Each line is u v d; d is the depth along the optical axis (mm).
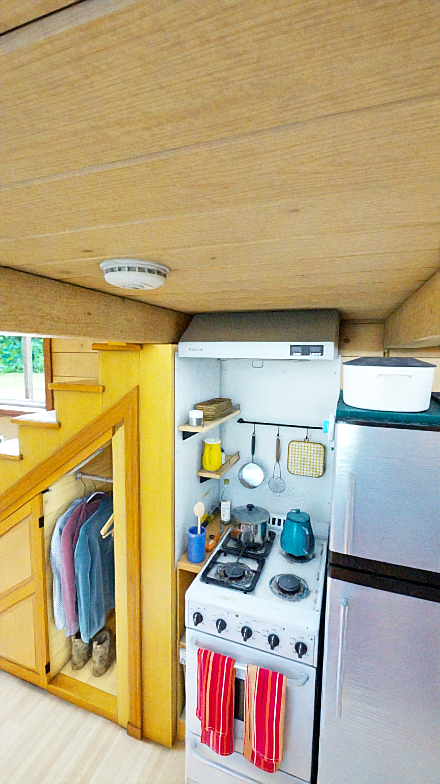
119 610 1638
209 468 1711
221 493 2054
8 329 745
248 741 1258
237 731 1323
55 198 406
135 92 239
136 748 1608
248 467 1959
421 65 213
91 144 300
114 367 1519
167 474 1476
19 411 2512
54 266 730
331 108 252
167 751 1598
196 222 475
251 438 1958
